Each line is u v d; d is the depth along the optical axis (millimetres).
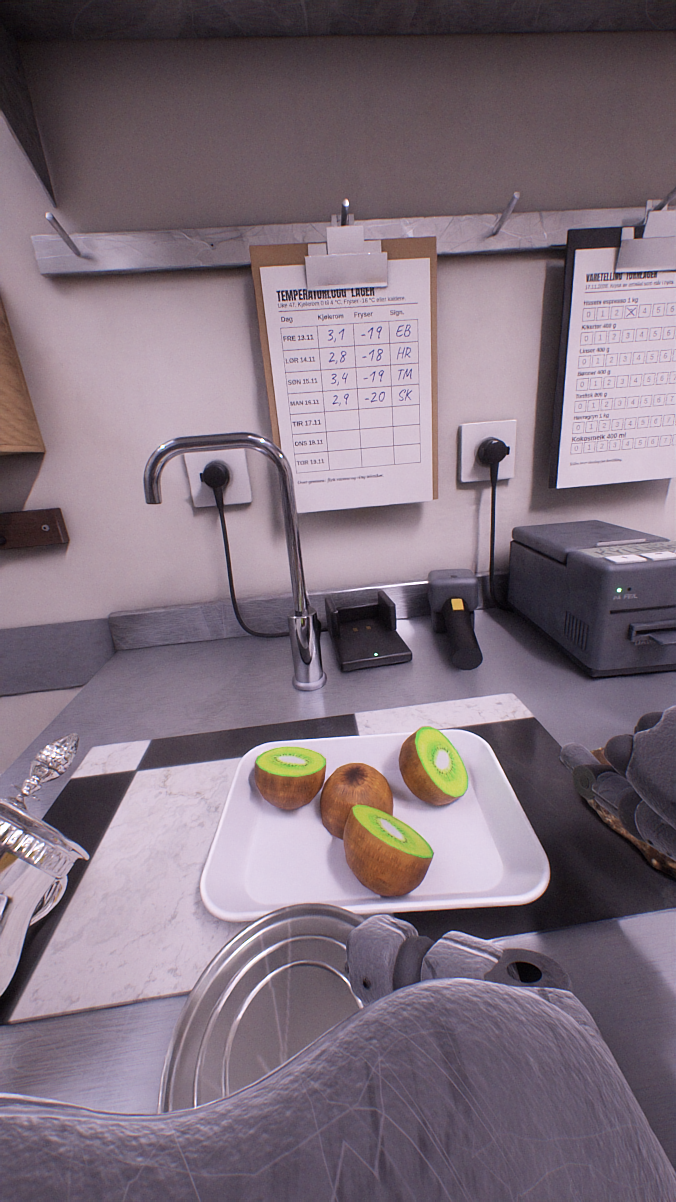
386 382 542
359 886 256
